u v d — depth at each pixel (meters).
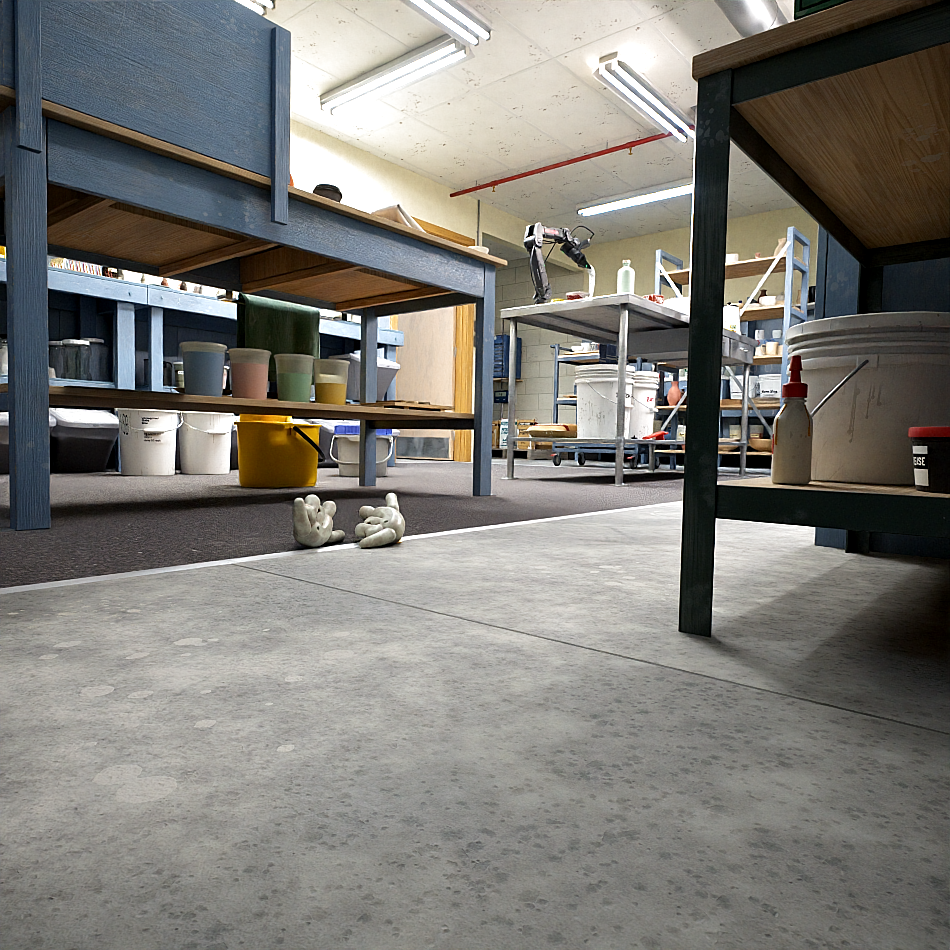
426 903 0.300
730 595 0.932
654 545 1.381
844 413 0.802
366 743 0.457
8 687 0.544
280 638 0.692
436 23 3.726
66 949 0.269
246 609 0.805
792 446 0.742
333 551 1.230
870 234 1.229
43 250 1.420
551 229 3.709
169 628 0.720
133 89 1.511
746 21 3.392
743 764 0.438
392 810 0.375
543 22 3.820
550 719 0.503
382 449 3.699
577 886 0.314
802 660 0.654
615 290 7.906
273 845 0.341
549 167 5.641
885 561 1.240
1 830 0.349
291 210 1.866
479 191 6.425
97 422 3.768
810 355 0.837
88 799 0.380
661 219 7.121
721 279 0.708
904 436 0.776
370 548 1.272
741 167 5.753
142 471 3.349
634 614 0.818
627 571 1.093
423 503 2.203
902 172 0.951
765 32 0.669
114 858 0.328
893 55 0.610
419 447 6.976
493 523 1.703
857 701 0.551
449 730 0.480
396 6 3.705
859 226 1.186
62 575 0.979
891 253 1.294
